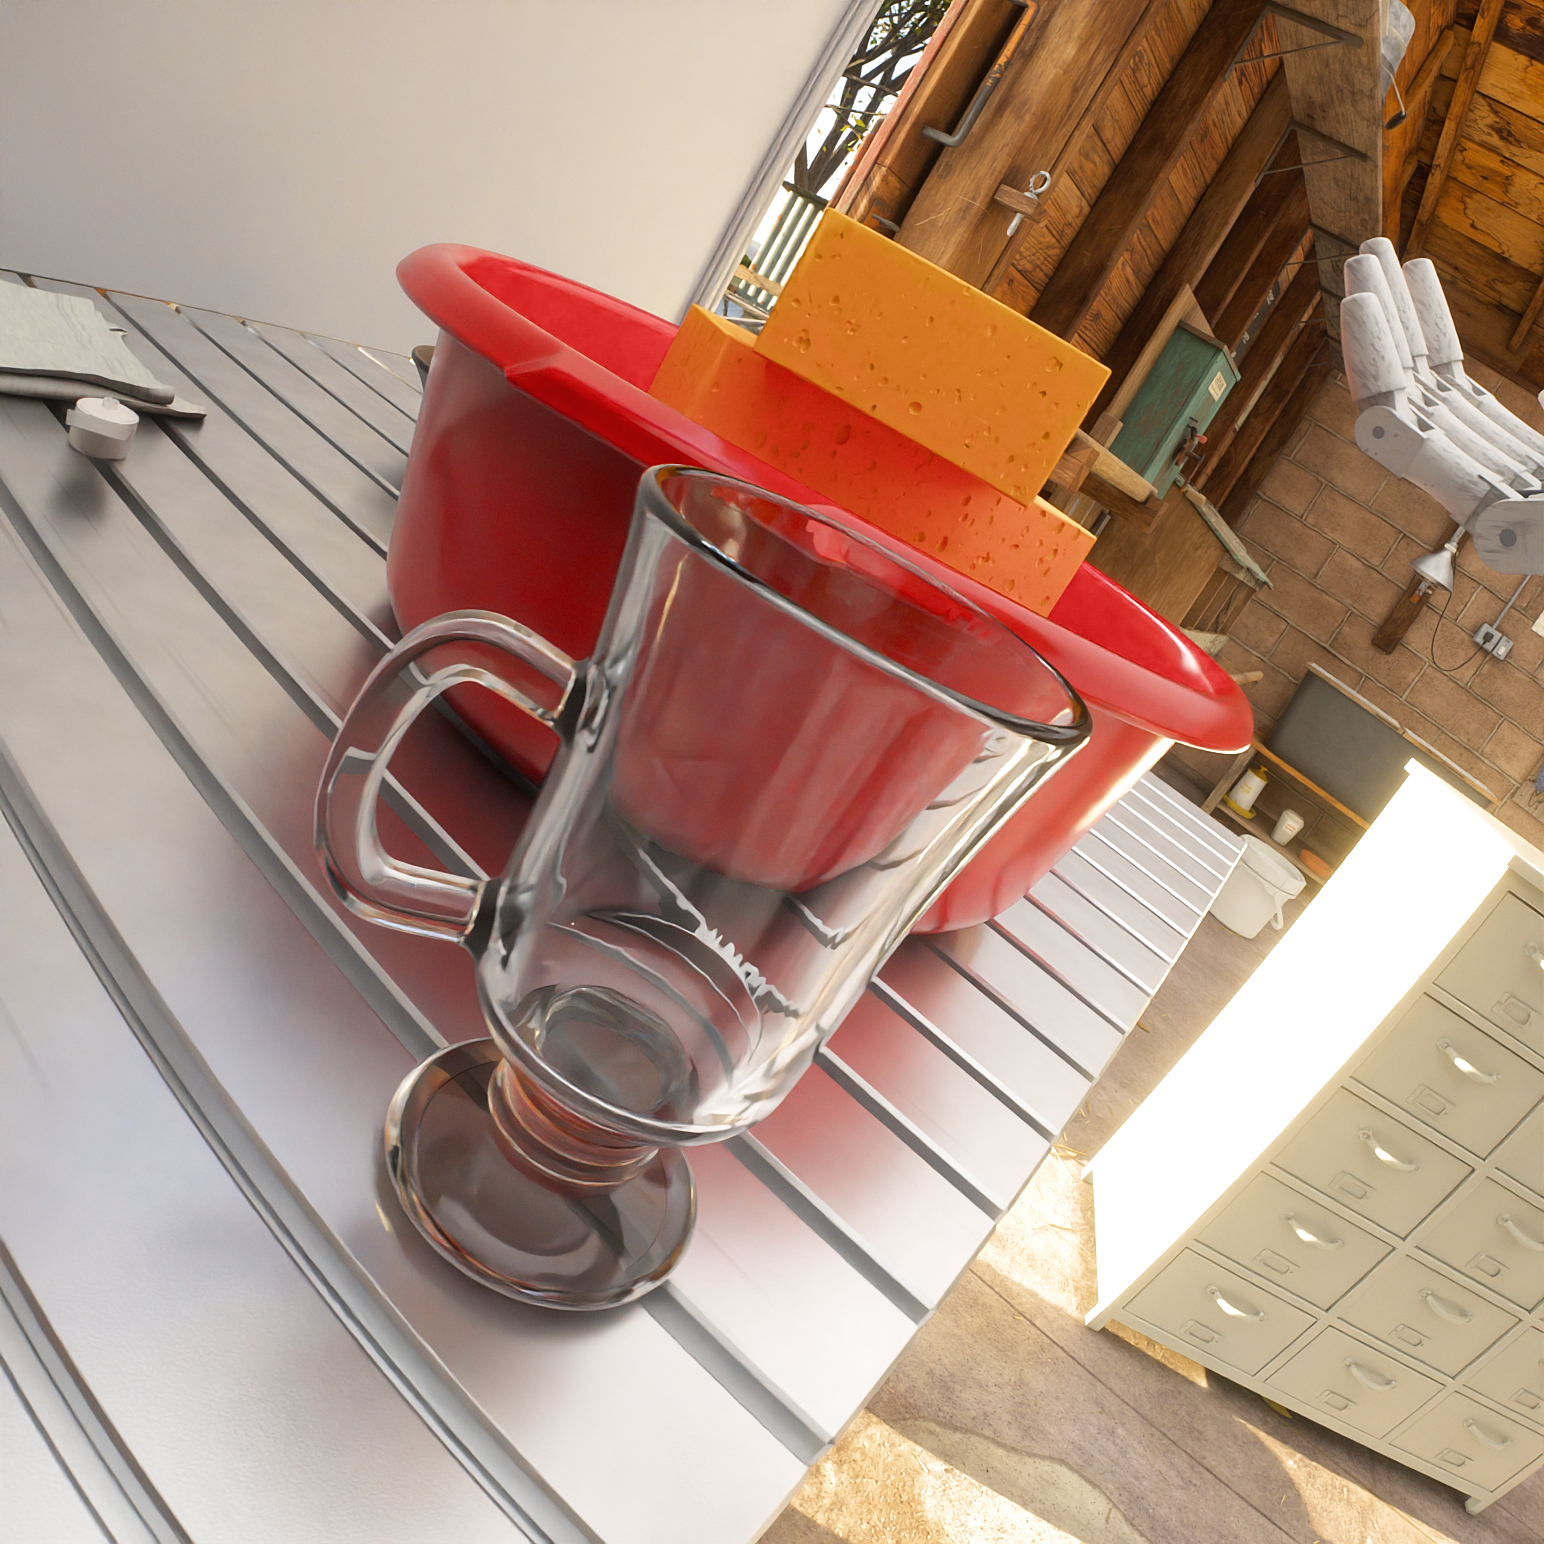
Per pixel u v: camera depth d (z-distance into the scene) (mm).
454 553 342
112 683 288
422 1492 153
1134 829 716
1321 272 3121
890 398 334
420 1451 159
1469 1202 1202
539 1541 165
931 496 414
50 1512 118
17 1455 122
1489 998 1121
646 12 783
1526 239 3584
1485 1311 1242
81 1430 139
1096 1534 1061
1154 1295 1338
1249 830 4233
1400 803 1384
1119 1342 1374
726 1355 212
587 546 306
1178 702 315
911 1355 1189
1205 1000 2639
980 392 330
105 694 282
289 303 726
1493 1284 1229
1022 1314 1340
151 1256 162
